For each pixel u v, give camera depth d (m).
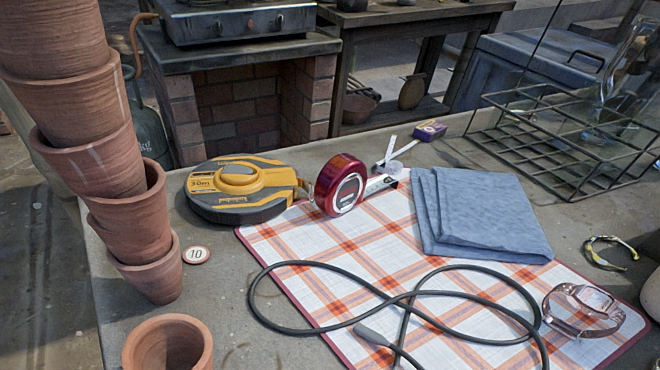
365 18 1.313
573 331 0.312
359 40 1.401
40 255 1.628
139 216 0.234
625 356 0.307
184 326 0.249
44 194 1.924
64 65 0.162
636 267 0.377
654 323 0.330
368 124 1.812
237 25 1.191
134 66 3.142
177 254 0.292
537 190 0.465
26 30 0.147
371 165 0.496
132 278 0.283
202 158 1.481
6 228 1.742
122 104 0.193
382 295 0.335
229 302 0.337
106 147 0.195
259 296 0.342
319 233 0.398
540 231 0.382
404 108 1.901
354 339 0.309
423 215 0.408
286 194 0.405
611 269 0.374
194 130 1.378
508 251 0.367
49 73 0.162
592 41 1.285
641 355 0.308
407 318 0.317
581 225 0.420
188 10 1.136
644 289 0.335
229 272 0.362
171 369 0.278
